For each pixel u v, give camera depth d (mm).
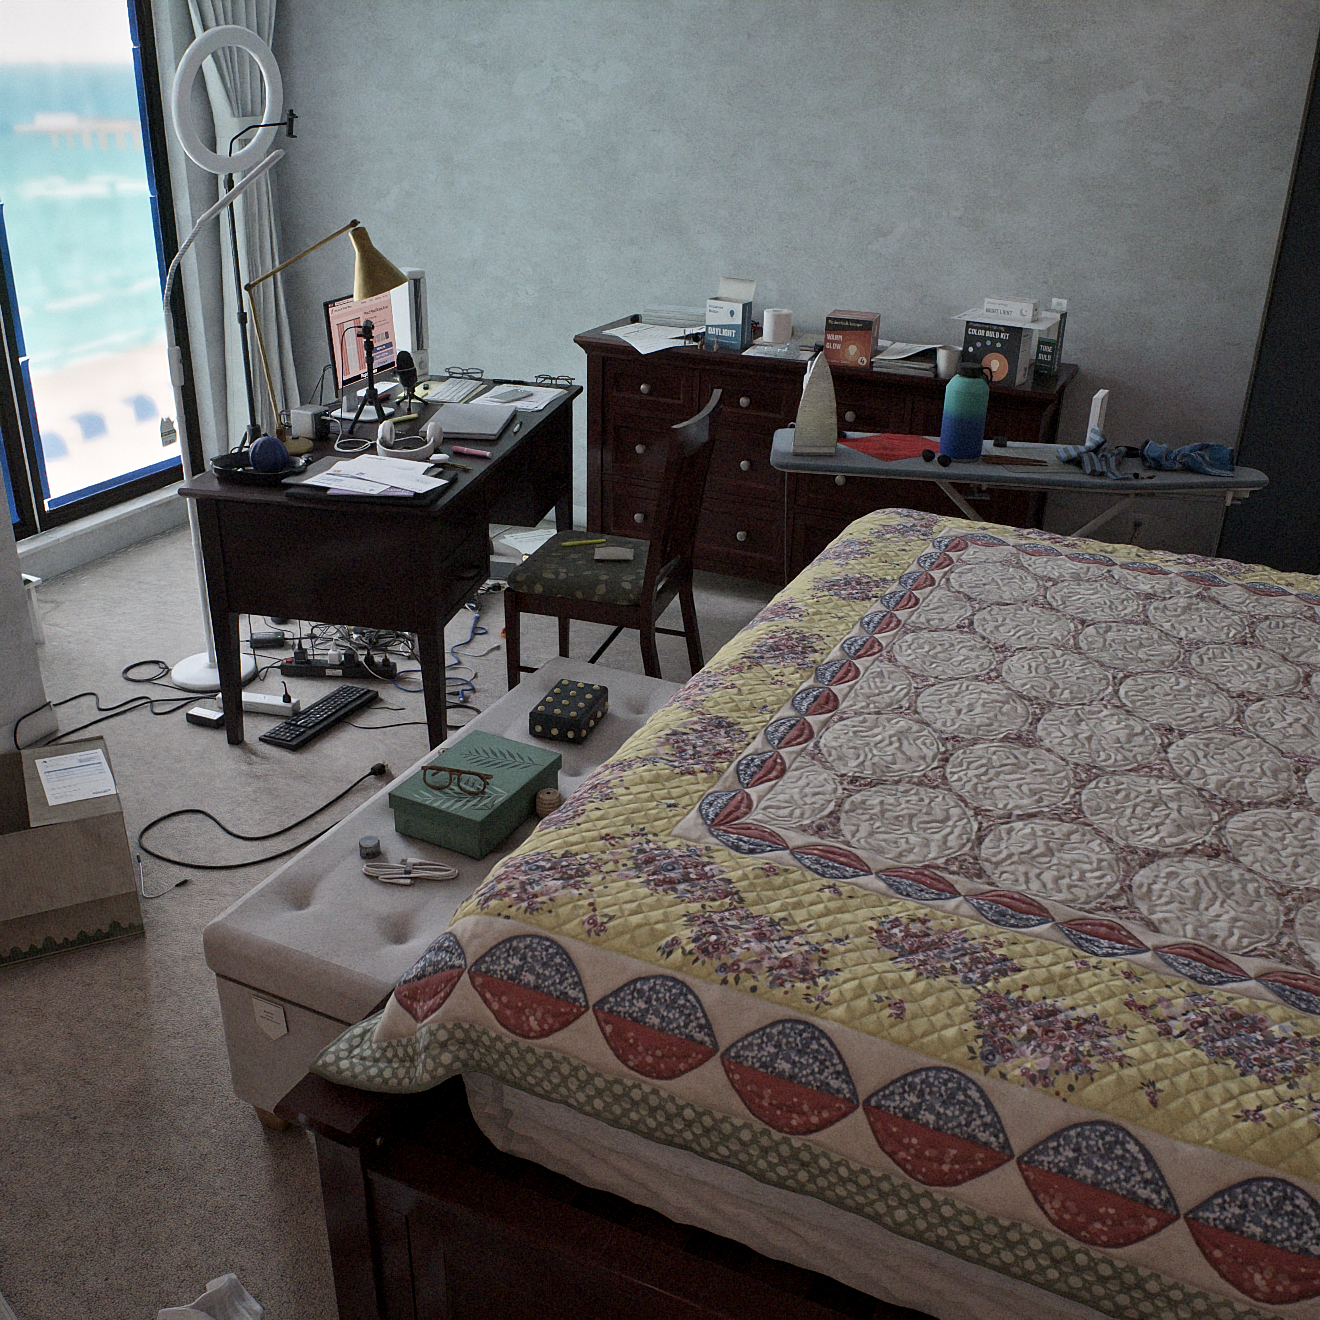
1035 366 4047
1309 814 1841
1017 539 2876
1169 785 1903
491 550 4964
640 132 4576
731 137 4446
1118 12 3807
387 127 4994
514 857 1741
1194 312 4036
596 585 3507
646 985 1506
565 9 4518
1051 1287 1337
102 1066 2439
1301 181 3540
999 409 3953
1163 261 4018
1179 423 4181
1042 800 1861
